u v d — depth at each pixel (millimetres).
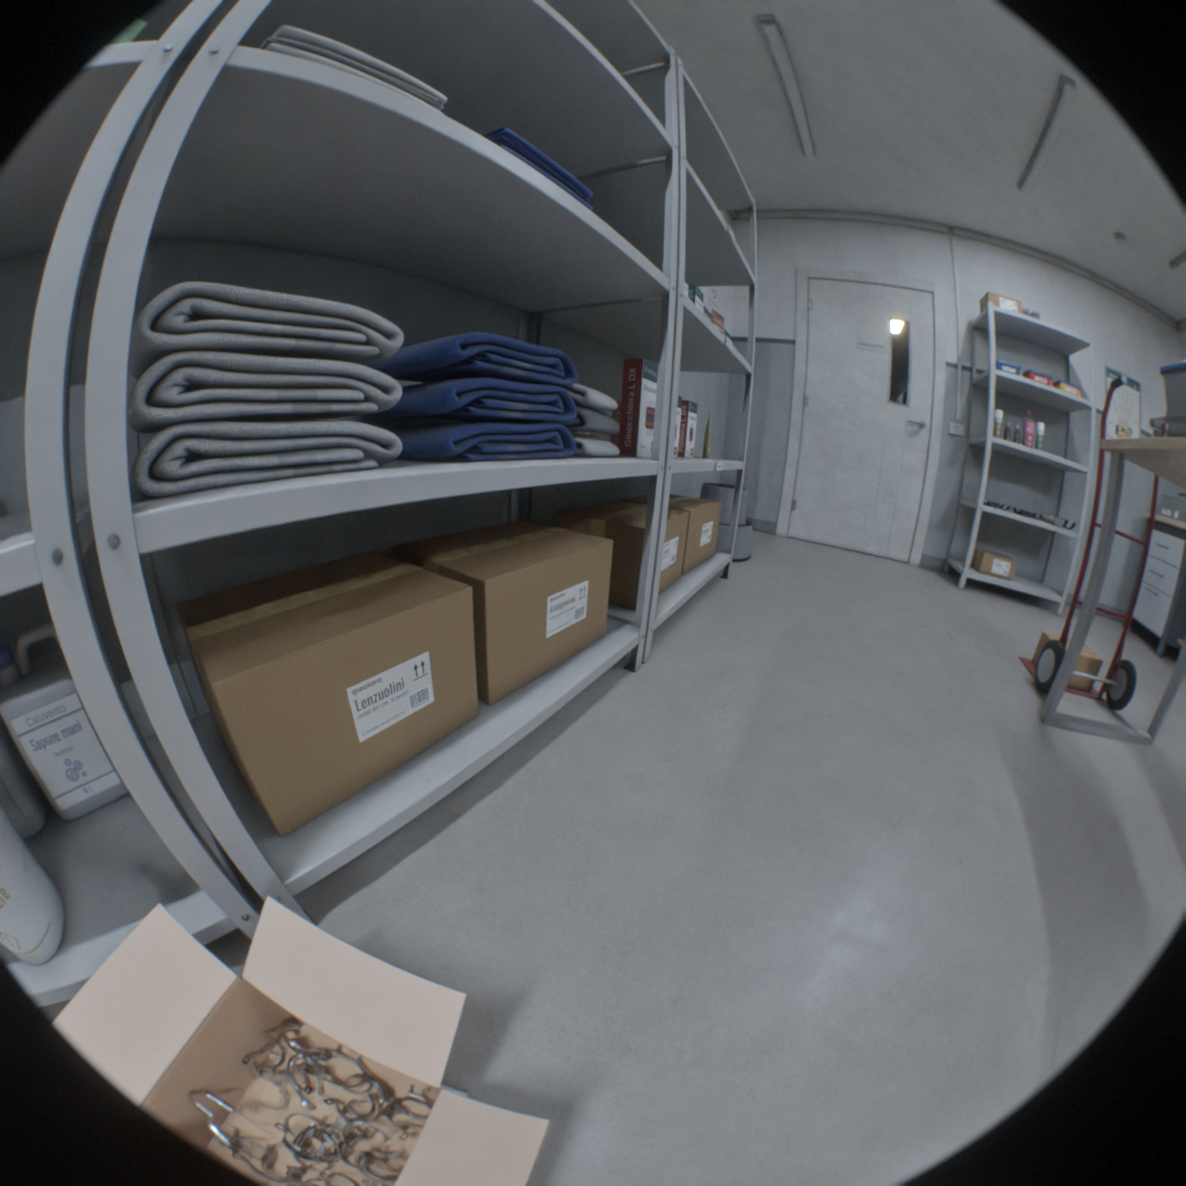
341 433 409
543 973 358
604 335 1298
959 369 1964
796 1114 118
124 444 171
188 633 384
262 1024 160
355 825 437
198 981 134
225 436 302
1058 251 1014
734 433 3066
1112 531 508
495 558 781
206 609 453
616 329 1208
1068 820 363
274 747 377
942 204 1413
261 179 278
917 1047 140
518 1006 308
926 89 560
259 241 438
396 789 514
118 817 276
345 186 358
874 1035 192
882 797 620
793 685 1047
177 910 213
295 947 214
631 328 1181
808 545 2803
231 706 329
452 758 595
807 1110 119
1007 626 1415
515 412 633
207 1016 107
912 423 2290
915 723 833
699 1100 173
